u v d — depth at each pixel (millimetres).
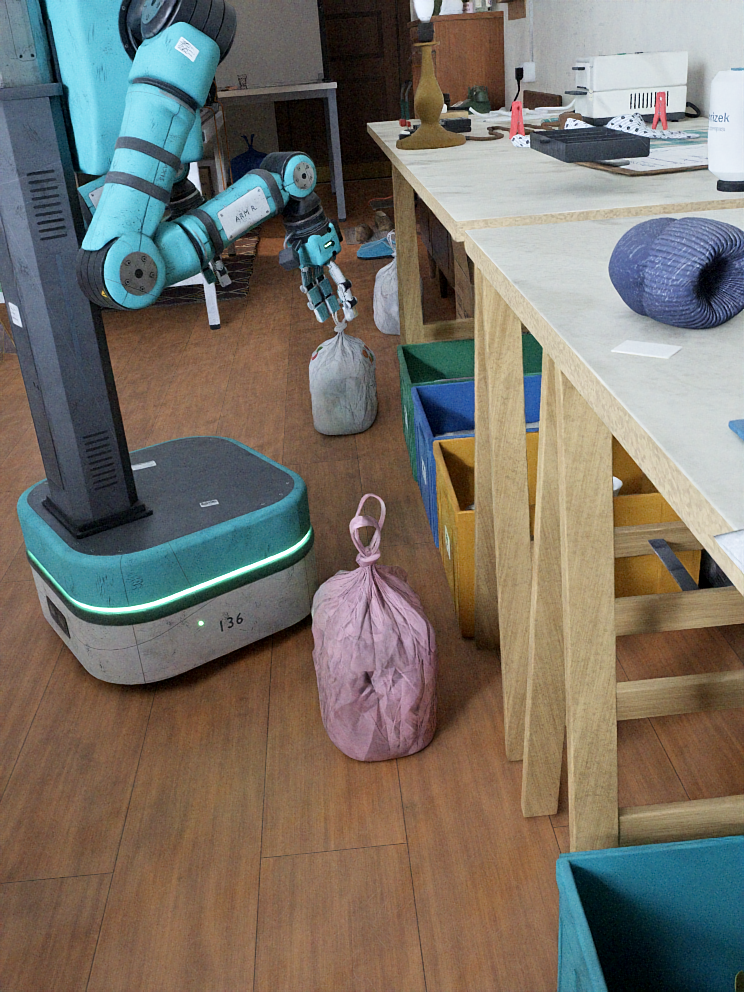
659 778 1294
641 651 1562
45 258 1345
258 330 3585
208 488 1642
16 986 1067
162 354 3385
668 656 1544
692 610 1297
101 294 1196
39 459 2546
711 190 1069
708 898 898
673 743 1355
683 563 1592
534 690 1104
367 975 1050
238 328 3634
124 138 1185
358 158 7405
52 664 1654
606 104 1857
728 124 1011
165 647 1505
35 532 1563
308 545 1635
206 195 6931
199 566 1495
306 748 1405
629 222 924
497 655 1582
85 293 1228
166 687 1568
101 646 1499
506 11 3798
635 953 925
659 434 437
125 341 3586
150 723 1485
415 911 1124
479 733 1407
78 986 1062
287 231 1421
